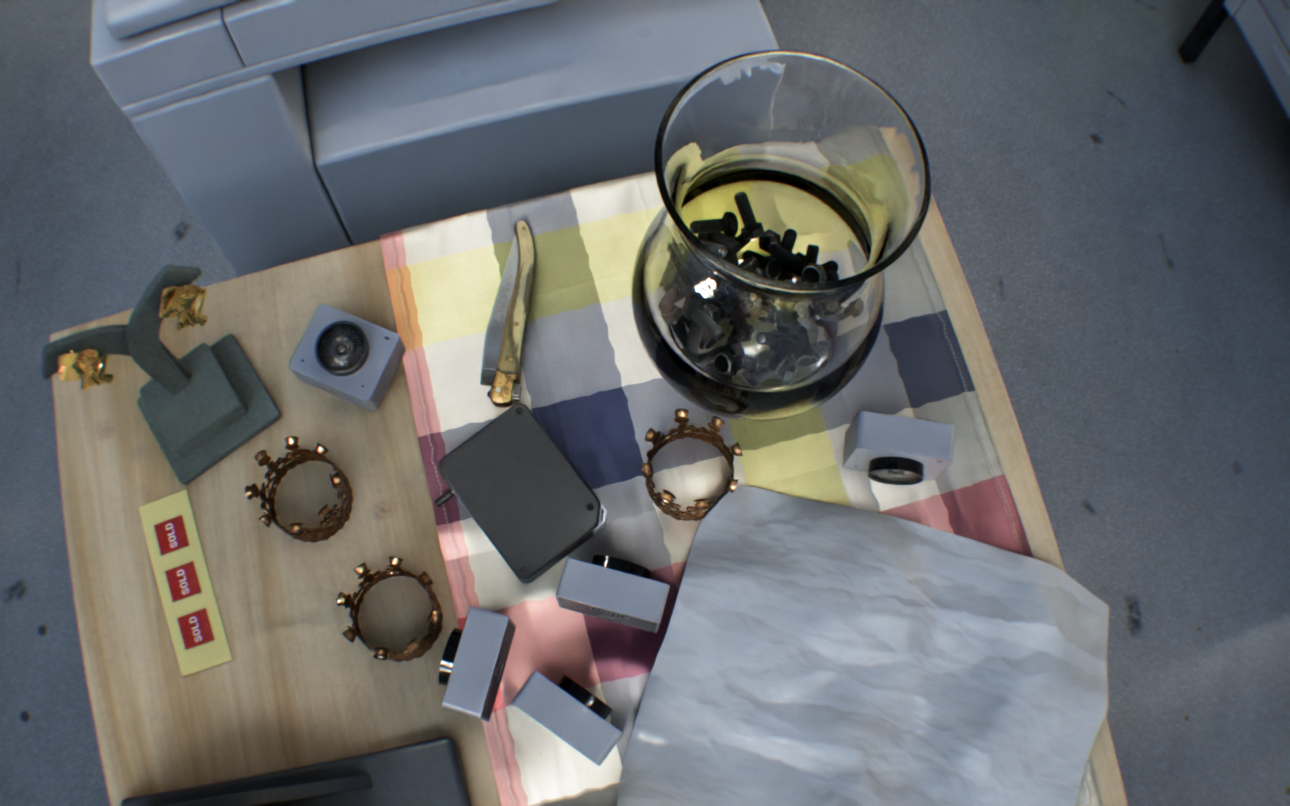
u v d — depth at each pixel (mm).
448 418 667
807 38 1828
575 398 671
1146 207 1747
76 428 665
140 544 644
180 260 1705
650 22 863
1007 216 1734
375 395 656
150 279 1695
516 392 663
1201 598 1557
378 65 851
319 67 851
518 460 634
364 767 592
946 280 696
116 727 612
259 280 694
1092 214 1740
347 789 573
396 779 591
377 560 644
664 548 641
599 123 882
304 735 614
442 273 694
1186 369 1663
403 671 626
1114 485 1608
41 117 1792
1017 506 655
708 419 668
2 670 1512
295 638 630
